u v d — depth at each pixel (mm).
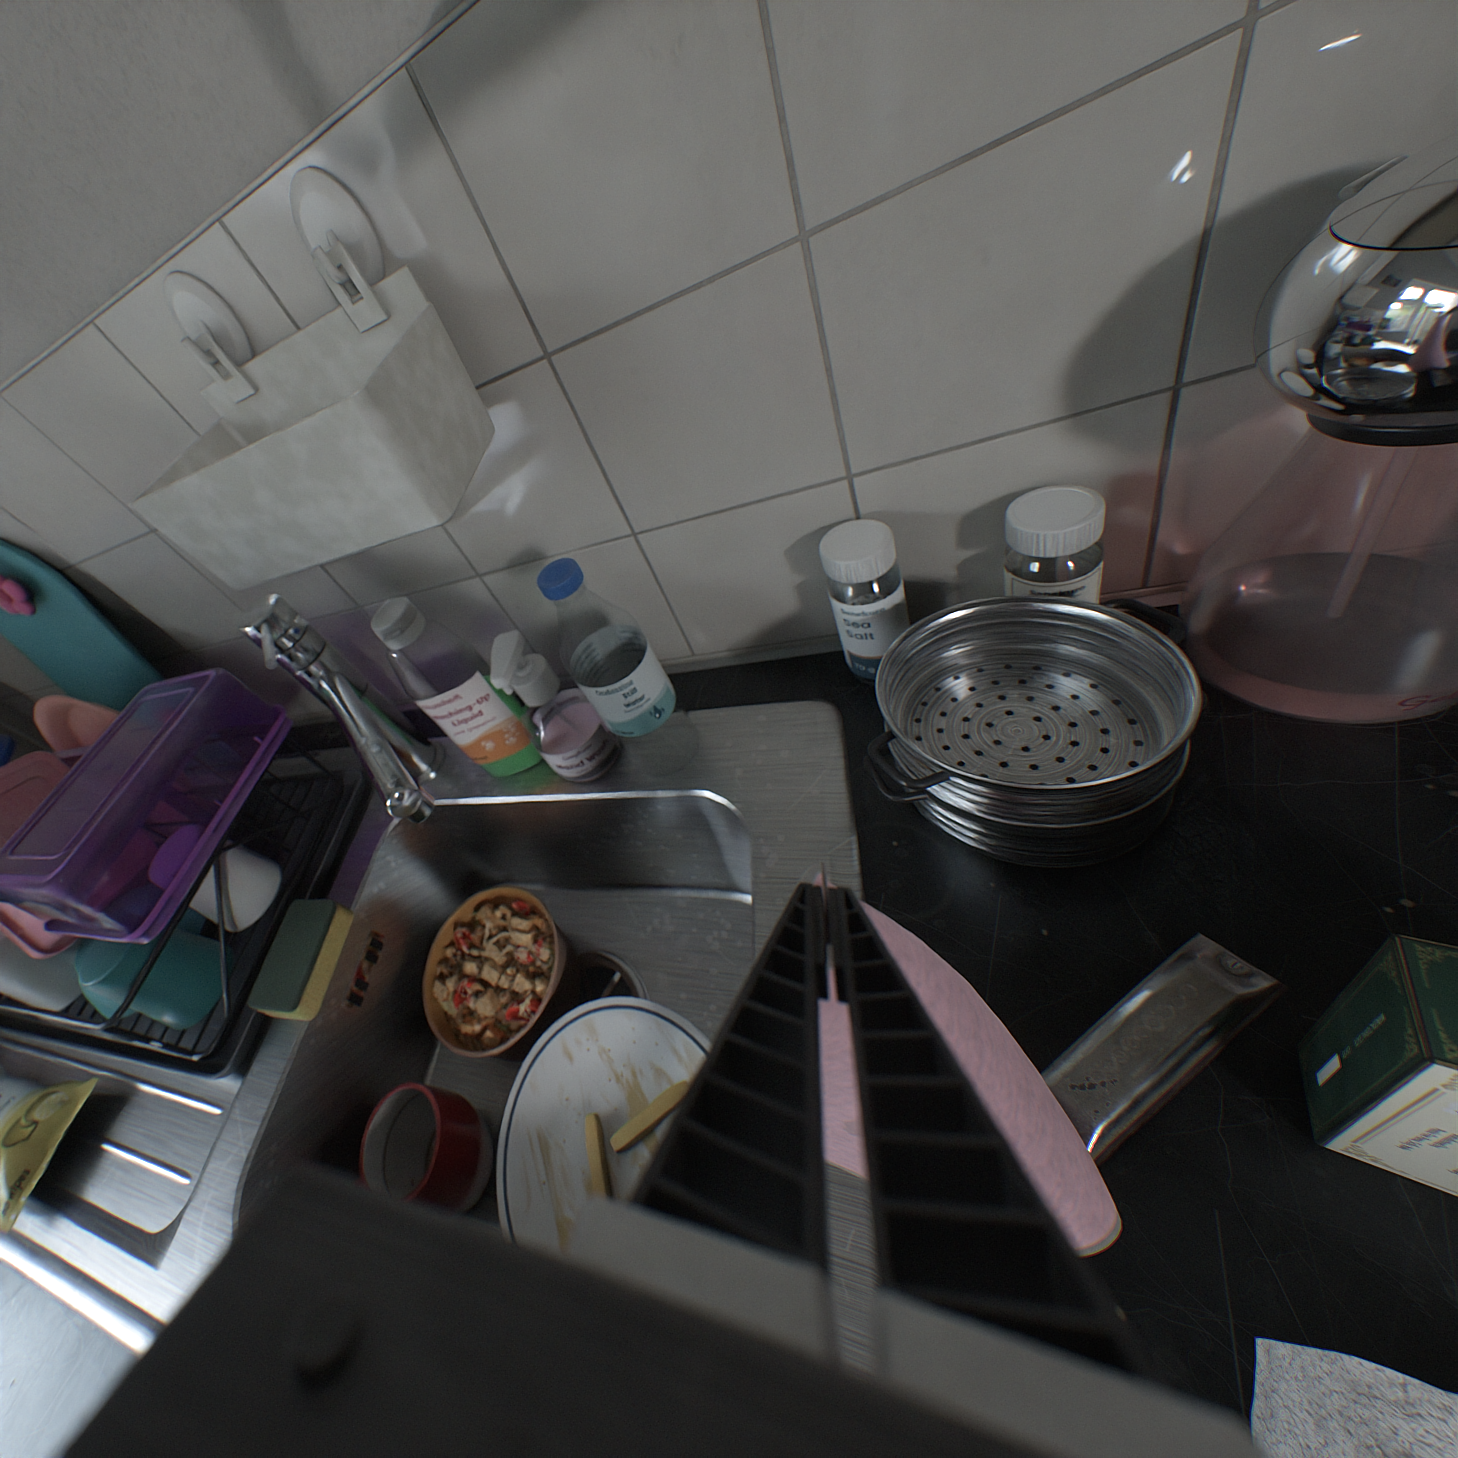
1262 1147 271
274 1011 528
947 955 359
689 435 424
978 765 368
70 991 652
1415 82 256
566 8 288
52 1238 514
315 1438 52
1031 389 358
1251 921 315
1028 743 363
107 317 463
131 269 439
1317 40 253
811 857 425
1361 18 248
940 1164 85
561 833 610
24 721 1100
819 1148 87
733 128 304
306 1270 65
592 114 312
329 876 647
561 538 518
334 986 562
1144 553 416
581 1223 78
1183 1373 247
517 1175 467
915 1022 110
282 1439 53
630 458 447
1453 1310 234
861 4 268
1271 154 276
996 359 351
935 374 363
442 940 641
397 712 635
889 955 124
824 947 130
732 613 536
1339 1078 243
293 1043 525
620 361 397
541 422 442
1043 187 296
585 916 655
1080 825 319
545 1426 51
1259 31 254
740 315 362
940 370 361
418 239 372
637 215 338
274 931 616
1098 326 331
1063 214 302
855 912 141
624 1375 53
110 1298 458
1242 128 272
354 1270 64
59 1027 643
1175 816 354
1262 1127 275
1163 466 375
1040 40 265
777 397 392
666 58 292
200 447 465
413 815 429
